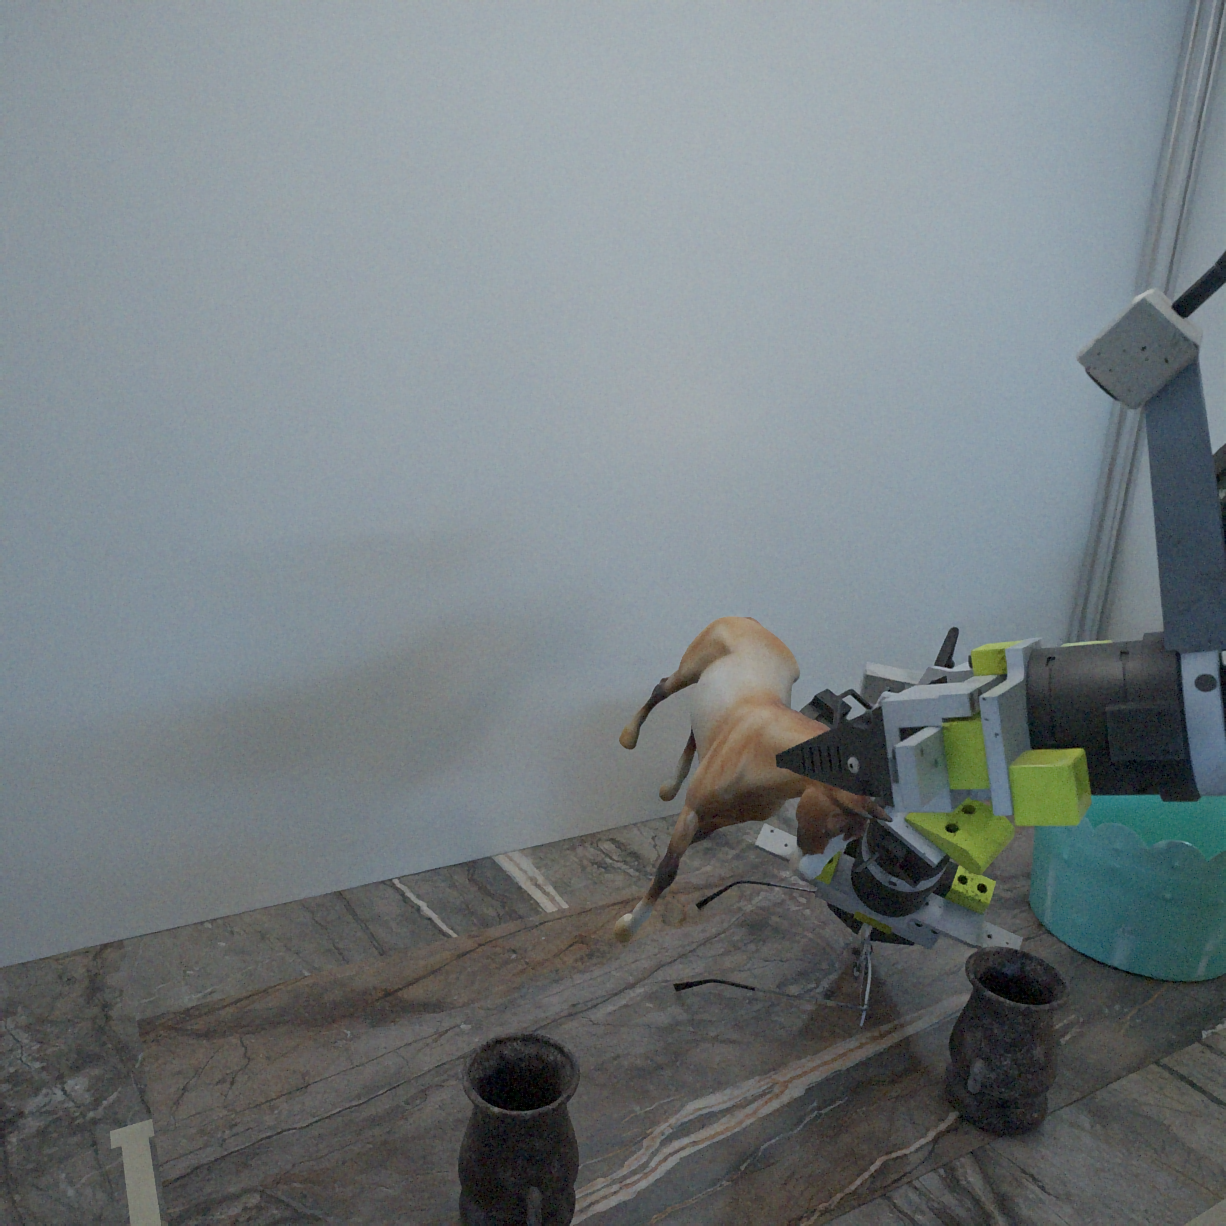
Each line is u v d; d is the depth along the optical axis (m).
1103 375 0.316
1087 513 1.233
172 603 0.756
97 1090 0.661
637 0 0.796
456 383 0.813
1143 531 1.214
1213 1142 0.668
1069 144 1.052
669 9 0.810
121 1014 0.730
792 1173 0.625
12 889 0.759
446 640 0.872
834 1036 0.744
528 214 0.802
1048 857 0.873
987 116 0.992
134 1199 0.585
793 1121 0.665
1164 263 1.129
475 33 0.746
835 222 0.942
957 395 1.076
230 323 0.722
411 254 0.768
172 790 0.796
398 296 0.772
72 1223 0.569
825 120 0.906
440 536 0.843
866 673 0.790
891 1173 0.629
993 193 1.022
